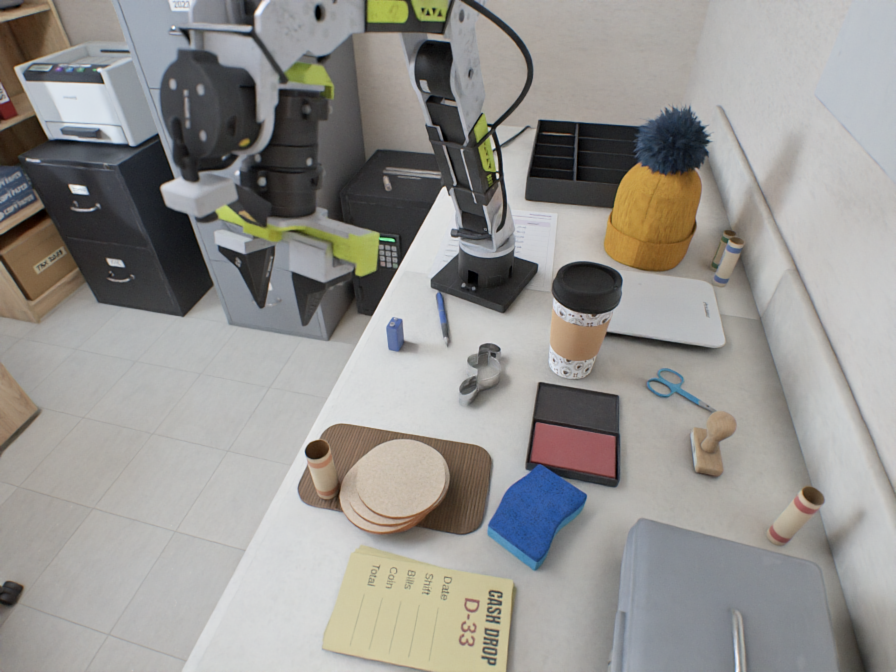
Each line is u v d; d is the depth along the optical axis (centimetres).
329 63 178.4
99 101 181.9
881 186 58.5
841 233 65.8
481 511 58.1
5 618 135.3
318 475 56.0
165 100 34.7
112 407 191.1
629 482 61.0
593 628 49.1
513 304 86.2
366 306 225.6
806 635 40.7
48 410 190.1
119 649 130.0
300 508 59.0
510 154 131.7
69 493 164.0
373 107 210.4
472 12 52.7
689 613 42.2
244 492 164.2
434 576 52.2
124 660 128.1
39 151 193.1
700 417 68.0
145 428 183.6
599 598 51.2
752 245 90.4
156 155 198.8
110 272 221.1
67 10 213.2
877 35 37.0
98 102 182.3
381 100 207.7
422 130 211.9
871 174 60.9
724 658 39.7
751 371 74.1
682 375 73.7
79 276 247.5
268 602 51.3
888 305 54.3
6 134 226.6
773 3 102.7
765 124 98.4
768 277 81.6
